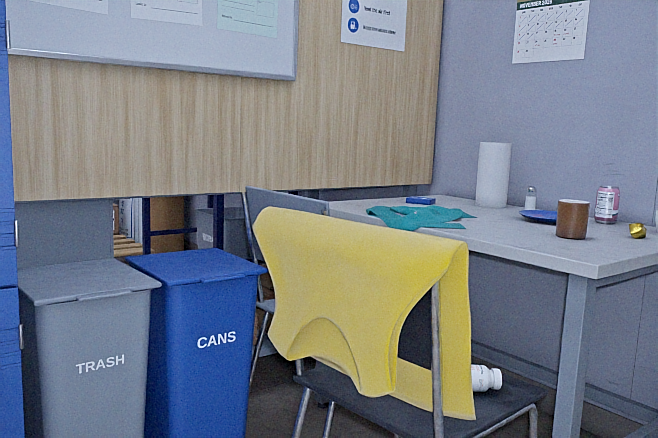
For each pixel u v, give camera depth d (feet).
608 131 6.340
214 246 9.984
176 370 5.047
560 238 5.093
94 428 4.663
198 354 5.123
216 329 5.185
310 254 3.662
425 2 7.732
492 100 7.470
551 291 6.996
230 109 6.230
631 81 6.118
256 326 7.228
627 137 6.187
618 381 6.433
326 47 6.870
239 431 5.544
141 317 4.745
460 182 7.956
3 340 3.796
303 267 3.722
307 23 6.662
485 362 7.804
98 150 5.465
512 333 7.463
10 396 3.871
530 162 7.104
